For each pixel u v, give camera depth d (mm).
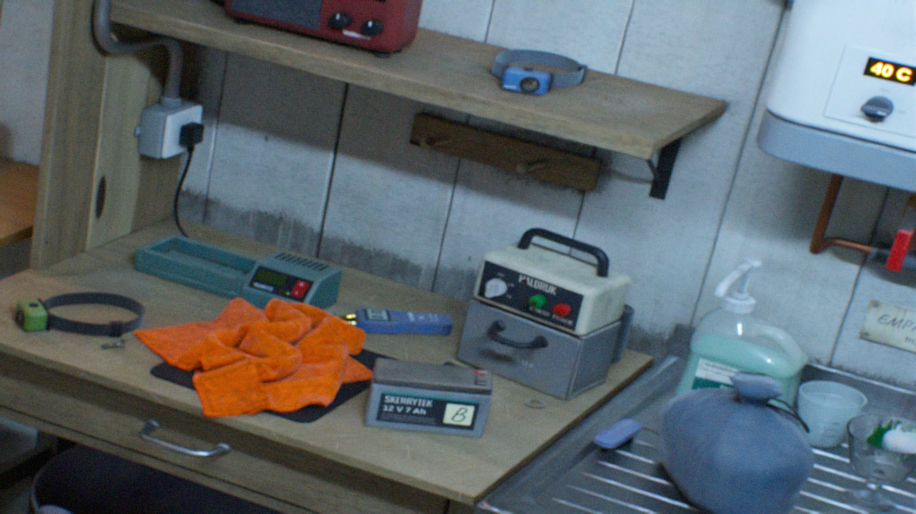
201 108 3156
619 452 2697
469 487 2576
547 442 2734
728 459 2488
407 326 2986
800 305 2905
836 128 2489
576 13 2872
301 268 3013
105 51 2955
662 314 3007
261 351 2787
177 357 2805
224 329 2907
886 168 2484
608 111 2707
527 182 3015
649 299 3006
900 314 2836
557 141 2966
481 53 2891
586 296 2763
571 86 2795
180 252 3143
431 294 3150
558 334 2810
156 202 3255
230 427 2721
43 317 2831
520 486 2561
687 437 2548
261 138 3188
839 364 2915
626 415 2797
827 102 2477
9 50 3330
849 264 2847
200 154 3251
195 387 2733
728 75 2811
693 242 2937
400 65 2783
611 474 2636
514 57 2863
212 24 2850
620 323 2870
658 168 2906
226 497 3356
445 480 2585
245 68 3148
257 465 2727
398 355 2922
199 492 3364
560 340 2812
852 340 2892
